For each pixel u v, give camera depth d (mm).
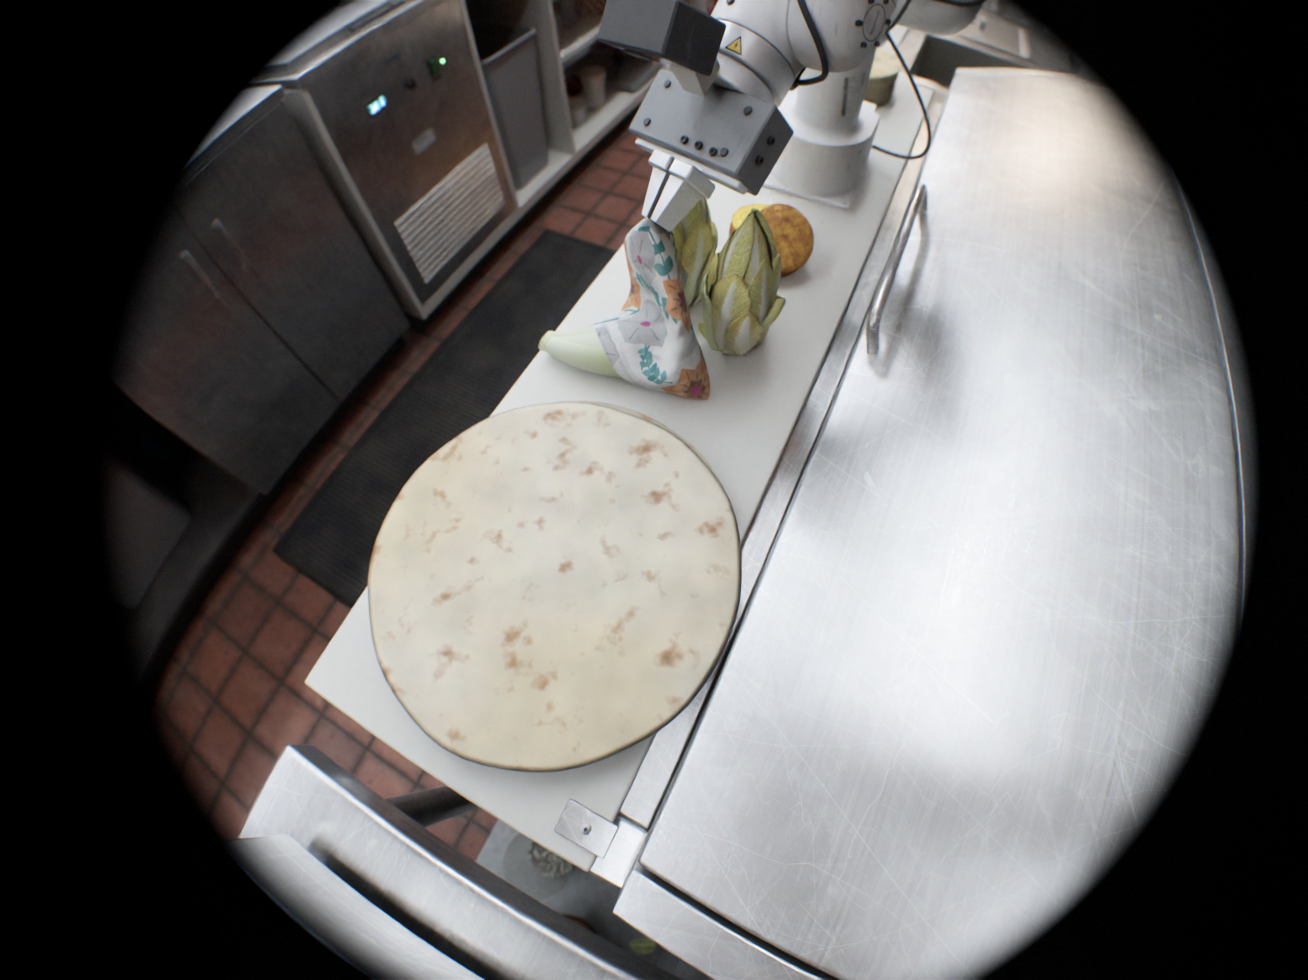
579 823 332
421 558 393
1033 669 286
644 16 266
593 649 363
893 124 720
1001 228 506
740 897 270
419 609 375
